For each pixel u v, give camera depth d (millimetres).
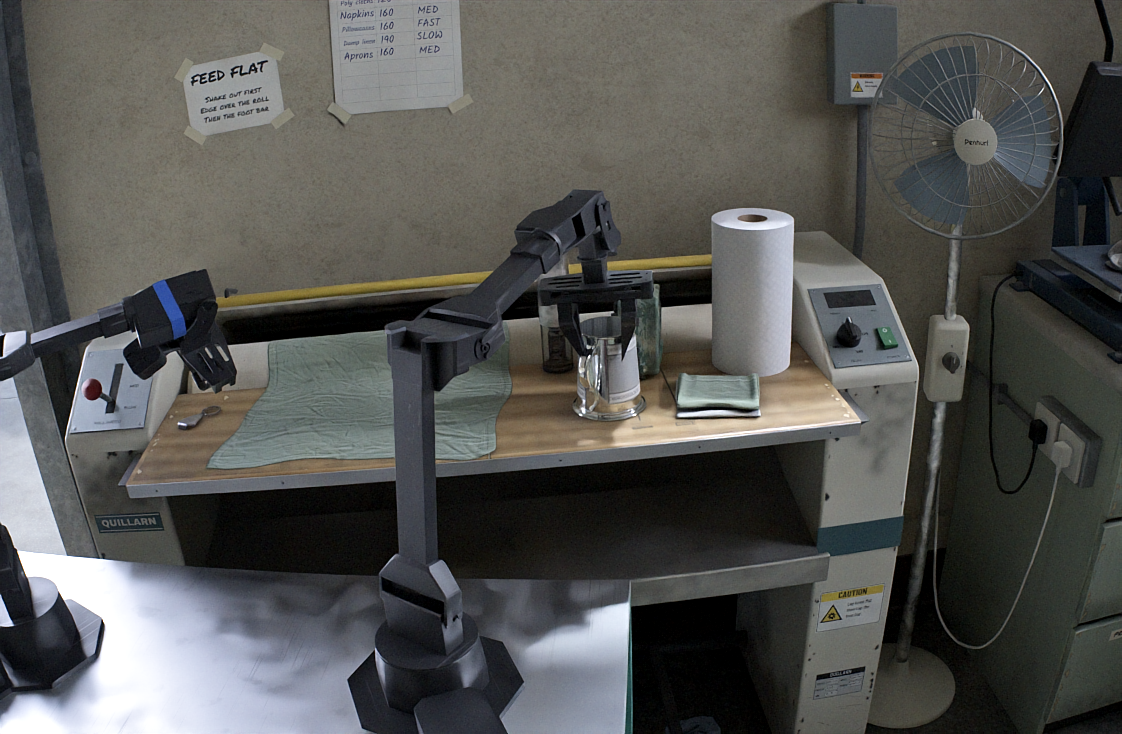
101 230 1785
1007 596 1931
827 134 1846
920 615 2286
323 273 1868
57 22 1613
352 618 1271
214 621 1265
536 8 1708
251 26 1668
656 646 2051
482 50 1730
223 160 1761
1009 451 1912
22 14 1592
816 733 1735
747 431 1302
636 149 1829
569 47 1742
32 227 1755
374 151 1785
